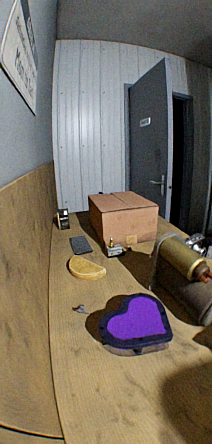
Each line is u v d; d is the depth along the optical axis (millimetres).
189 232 2654
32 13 217
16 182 309
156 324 320
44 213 702
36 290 354
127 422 163
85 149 1828
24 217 356
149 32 1183
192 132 2091
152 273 475
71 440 120
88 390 225
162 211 1413
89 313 409
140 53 1547
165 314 344
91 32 1178
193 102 1961
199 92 1916
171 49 1505
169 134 1159
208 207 2617
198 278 336
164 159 1270
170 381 237
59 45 1272
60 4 642
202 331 342
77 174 1896
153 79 1165
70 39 1266
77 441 120
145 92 1349
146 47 1523
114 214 683
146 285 499
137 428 150
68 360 286
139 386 234
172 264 402
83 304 446
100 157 1906
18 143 355
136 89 1514
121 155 1955
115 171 2007
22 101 356
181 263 369
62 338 338
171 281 418
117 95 1700
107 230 697
